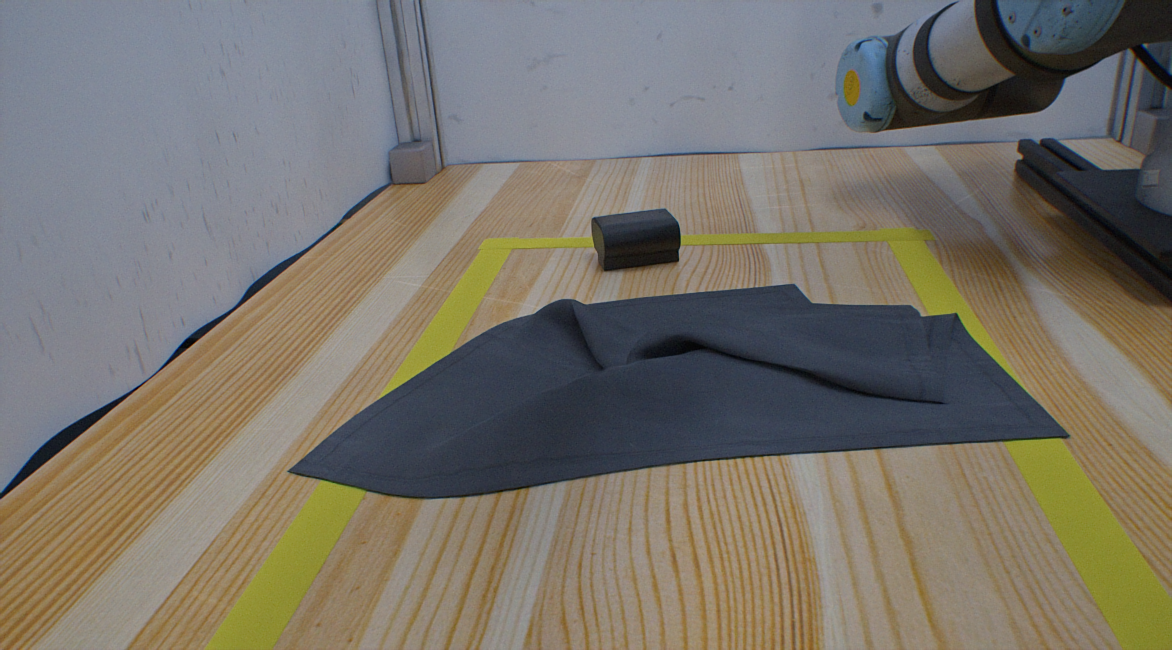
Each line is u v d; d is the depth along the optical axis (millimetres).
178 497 420
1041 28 501
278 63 716
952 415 434
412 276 677
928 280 595
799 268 633
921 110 697
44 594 362
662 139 975
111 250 513
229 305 640
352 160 874
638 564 351
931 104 683
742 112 947
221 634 332
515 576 350
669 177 889
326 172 803
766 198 798
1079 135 916
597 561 355
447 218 813
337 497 410
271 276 1087
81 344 497
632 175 907
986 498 374
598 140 975
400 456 436
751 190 825
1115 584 322
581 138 976
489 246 729
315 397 504
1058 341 500
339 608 341
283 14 727
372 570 360
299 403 499
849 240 679
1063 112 905
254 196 693
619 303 595
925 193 776
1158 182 574
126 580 366
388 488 411
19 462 454
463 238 755
